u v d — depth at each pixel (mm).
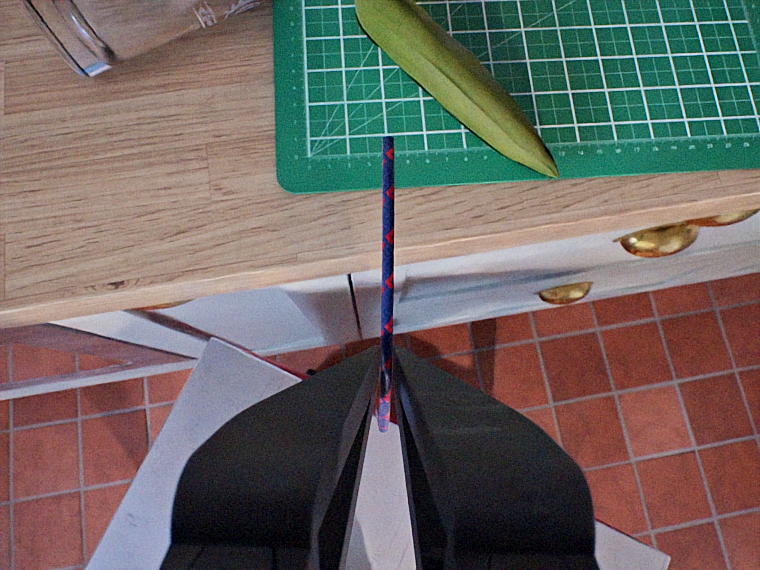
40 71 337
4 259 306
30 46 342
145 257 309
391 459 470
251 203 319
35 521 1098
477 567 65
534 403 1187
